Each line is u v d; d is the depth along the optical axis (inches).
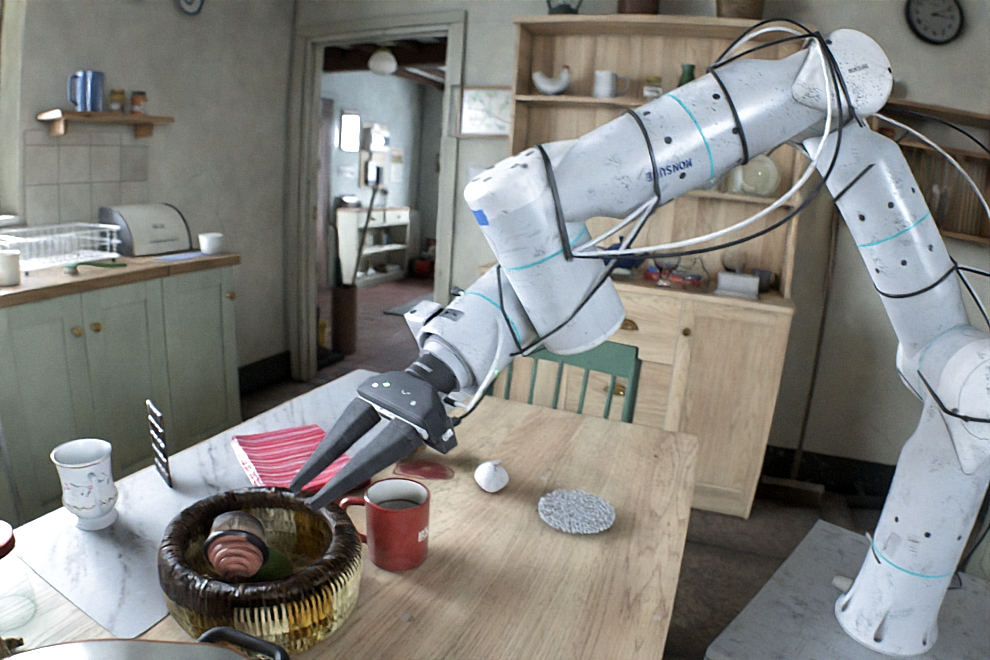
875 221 24.10
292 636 19.83
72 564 23.25
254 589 19.24
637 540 30.41
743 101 21.42
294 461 35.74
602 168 22.00
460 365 25.35
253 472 33.57
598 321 24.29
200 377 84.23
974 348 21.14
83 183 80.81
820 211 88.17
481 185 22.46
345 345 157.58
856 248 86.95
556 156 22.42
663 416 88.00
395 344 171.79
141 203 92.36
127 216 79.45
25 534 24.51
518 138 100.33
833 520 85.18
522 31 94.68
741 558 76.10
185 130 98.64
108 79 81.22
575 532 31.07
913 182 23.41
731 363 82.83
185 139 99.10
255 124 115.35
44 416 59.78
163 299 75.43
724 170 23.08
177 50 92.72
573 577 27.13
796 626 26.81
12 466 55.52
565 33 97.05
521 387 96.57
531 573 27.34
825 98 20.91
